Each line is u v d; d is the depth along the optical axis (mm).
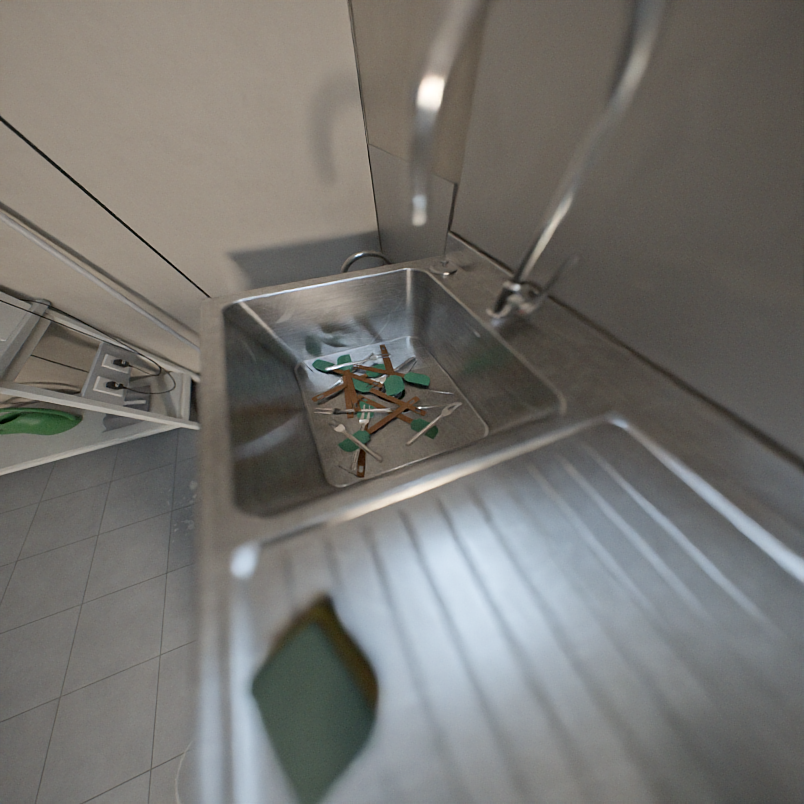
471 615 198
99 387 809
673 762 156
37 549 912
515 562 217
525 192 322
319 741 144
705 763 154
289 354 656
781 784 151
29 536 938
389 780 152
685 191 198
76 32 418
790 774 153
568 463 270
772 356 196
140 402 1091
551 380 337
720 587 207
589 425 299
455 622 196
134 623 786
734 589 204
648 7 136
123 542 922
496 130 319
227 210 718
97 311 866
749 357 208
